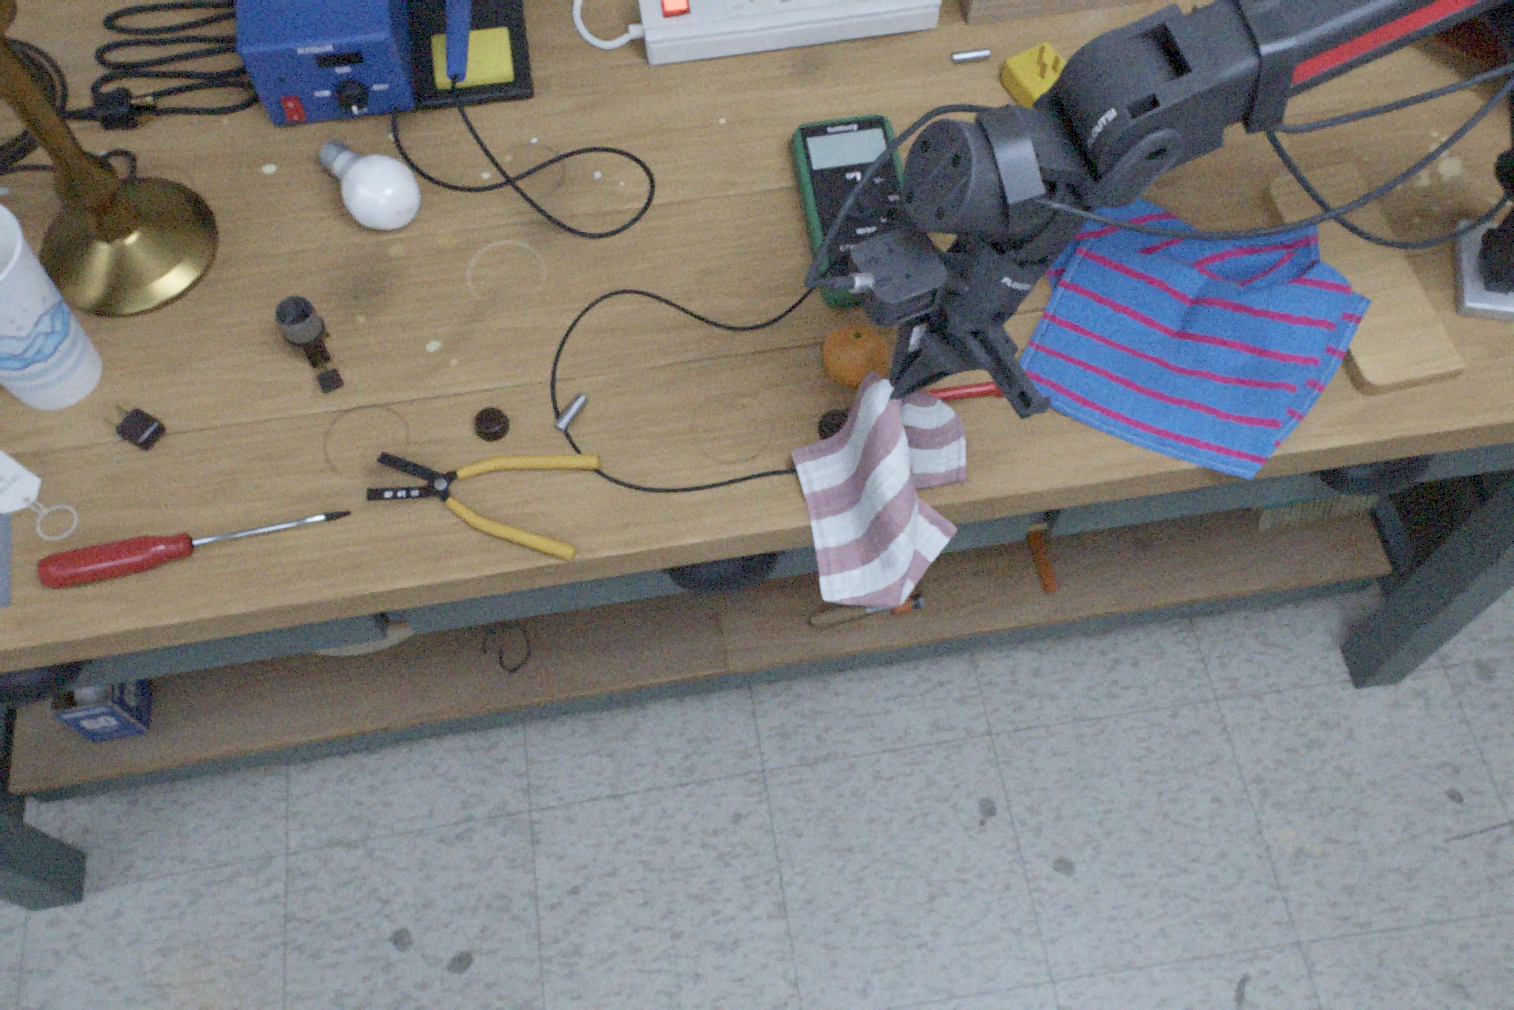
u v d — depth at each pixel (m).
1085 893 1.799
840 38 1.260
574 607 1.202
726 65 1.257
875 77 1.249
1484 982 1.753
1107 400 1.092
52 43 1.270
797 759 1.880
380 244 1.169
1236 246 1.159
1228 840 1.830
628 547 1.040
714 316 1.134
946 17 1.281
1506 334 1.119
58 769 1.664
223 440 1.084
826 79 1.249
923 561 1.030
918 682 1.928
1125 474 1.065
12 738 1.722
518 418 1.091
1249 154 1.205
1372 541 1.784
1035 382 1.093
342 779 1.874
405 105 1.219
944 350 0.889
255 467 1.073
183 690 1.706
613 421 1.089
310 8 1.160
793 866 1.816
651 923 1.786
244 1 1.163
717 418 1.090
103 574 1.019
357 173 1.136
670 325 1.130
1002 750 1.884
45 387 1.069
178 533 1.048
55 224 1.158
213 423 1.091
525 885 1.809
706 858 1.822
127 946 1.783
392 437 1.084
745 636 1.730
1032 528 1.249
